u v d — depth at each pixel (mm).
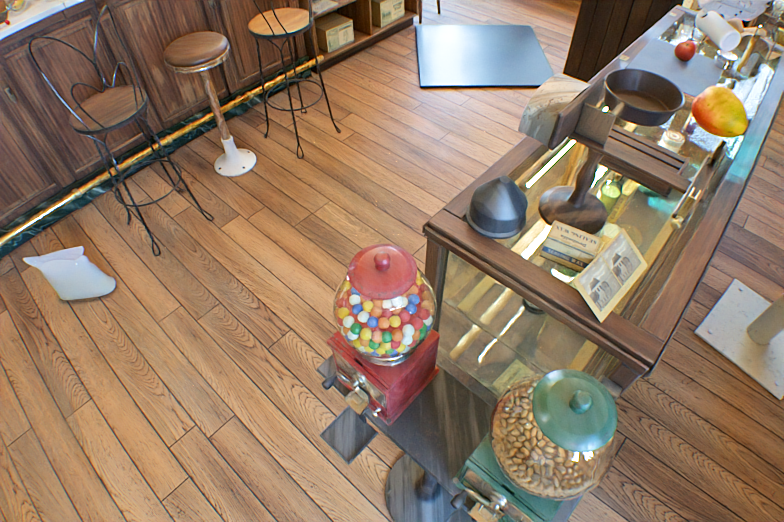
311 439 1682
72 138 2293
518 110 2982
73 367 1883
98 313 2060
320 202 2483
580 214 884
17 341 1967
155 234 2369
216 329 1994
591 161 806
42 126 2148
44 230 2420
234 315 2038
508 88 3156
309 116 3003
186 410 1761
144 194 2572
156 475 1600
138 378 1850
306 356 1900
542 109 751
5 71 1864
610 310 770
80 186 2446
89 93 2239
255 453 1653
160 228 2395
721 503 1461
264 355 1908
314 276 2163
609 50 2534
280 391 1805
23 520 1474
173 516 1510
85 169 2450
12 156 2095
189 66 2051
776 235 2242
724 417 1660
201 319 2029
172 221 2425
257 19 2326
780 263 2124
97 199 2563
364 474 1599
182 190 2554
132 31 2239
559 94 752
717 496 1478
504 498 726
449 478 875
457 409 963
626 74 1184
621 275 798
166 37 2393
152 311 2062
